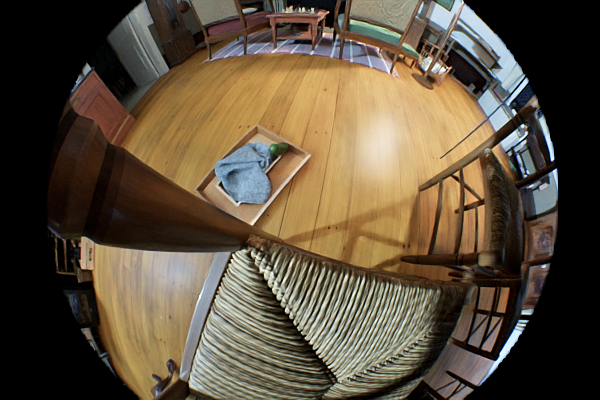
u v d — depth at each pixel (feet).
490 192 0.676
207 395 0.216
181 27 2.275
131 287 1.472
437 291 0.424
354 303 0.422
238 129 2.394
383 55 3.808
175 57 3.377
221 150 2.271
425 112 2.794
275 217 1.988
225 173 1.833
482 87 3.779
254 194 1.898
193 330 0.390
